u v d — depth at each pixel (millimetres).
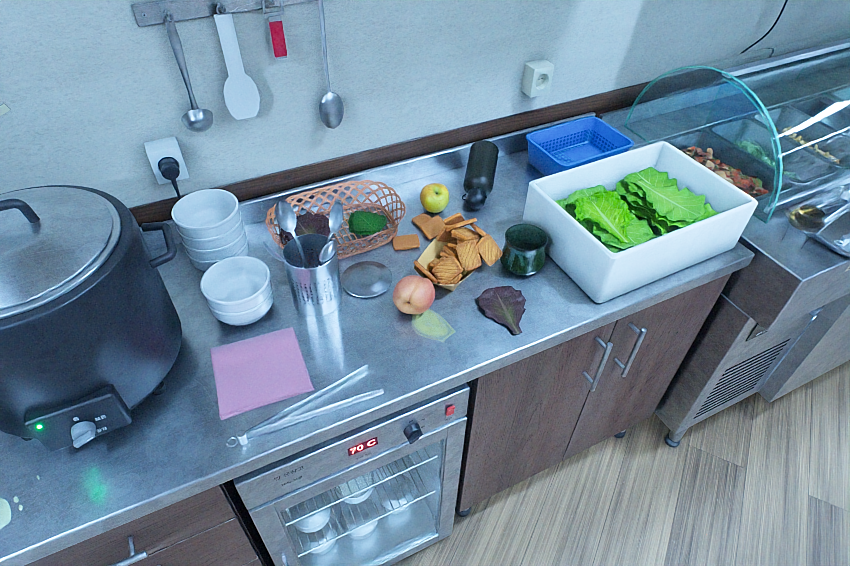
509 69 1379
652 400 1667
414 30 1200
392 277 1176
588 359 1269
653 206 1212
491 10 1252
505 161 1499
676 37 1565
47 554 804
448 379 996
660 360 1480
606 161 1274
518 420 1315
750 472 1780
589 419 1529
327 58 1154
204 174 1198
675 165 1319
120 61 989
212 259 1112
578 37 1411
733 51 1713
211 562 1092
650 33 1512
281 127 1207
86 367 797
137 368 872
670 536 1635
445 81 1318
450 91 1343
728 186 1210
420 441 1132
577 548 1607
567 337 1097
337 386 977
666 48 1576
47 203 819
